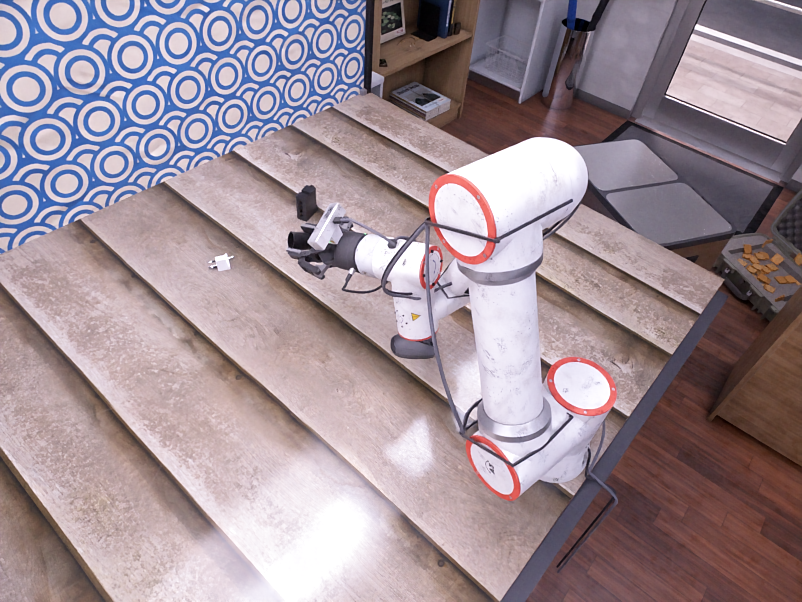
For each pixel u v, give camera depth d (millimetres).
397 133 1835
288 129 1795
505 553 962
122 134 1399
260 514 970
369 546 950
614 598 1613
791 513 1837
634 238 1573
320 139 1772
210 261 1329
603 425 1077
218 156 1661
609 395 944
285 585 898
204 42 1435
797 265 2568
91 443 1030
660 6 3083
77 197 1396
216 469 1018
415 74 3286
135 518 948
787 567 1716
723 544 1747
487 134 3266
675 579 1663
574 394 939
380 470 1044
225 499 982
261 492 996
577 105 3601
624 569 1670
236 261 1377
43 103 1224
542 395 865
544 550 974
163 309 1256
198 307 1269
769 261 2621
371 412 1125
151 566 900
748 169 3255
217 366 1167
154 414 1081
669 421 2037
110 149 1396
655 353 1295
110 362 1151
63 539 916
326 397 1139
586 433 942
